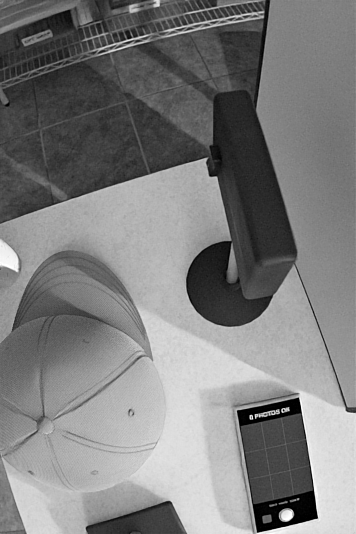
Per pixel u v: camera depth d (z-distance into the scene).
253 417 0.412
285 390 0.428
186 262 0.482
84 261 0.470
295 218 0.421
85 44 1.650
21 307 0.467
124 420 0.338
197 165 0.522
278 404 0.414
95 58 1.614
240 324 0.448
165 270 0.480
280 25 0.292
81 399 0.329
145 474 0.407
